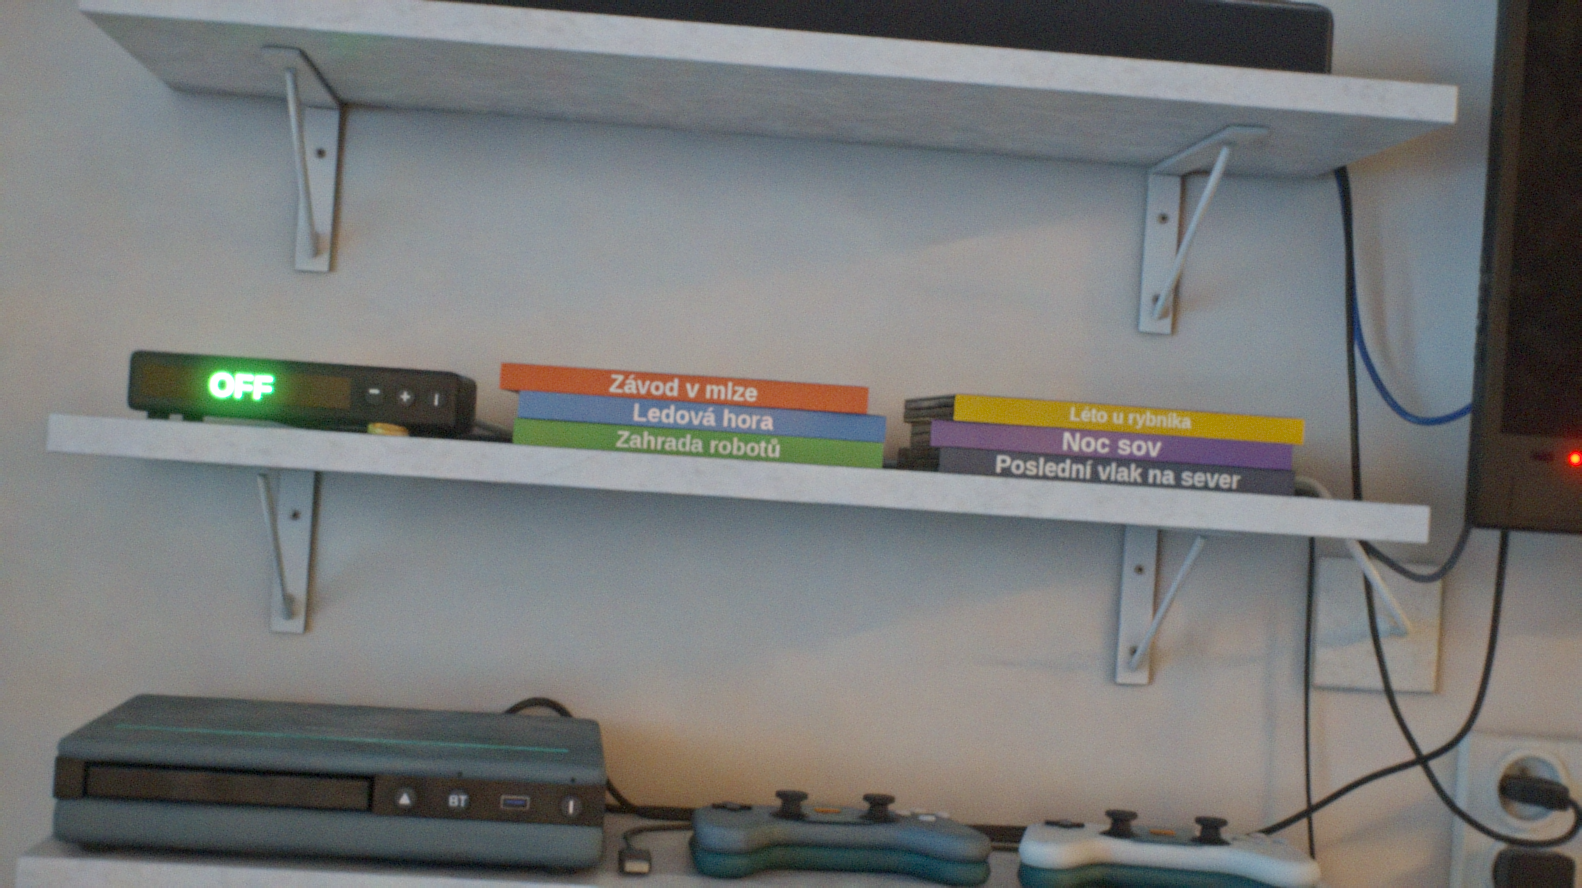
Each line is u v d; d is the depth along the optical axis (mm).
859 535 1409
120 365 1372
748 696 1403
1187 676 1425
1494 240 1320
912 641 1411
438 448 1140
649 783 1398
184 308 1376
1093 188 1421
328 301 1383
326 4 1136
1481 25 1442
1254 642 1429
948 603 1413
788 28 1257
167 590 1374
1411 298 1438
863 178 1410
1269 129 1244
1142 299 1418
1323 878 1432
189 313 1376
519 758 1165
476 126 1390
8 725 1366
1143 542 1417
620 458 1147
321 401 1194
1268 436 1229
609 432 1193
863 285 1409
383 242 1385
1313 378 1432
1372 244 1436
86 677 1370
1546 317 1321
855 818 1245
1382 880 1435
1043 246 1419
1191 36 1276
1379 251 1436
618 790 1396
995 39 1267
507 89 1284
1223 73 1173
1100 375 1421
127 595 1372
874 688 1409
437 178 1388
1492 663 1346
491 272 1391
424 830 1150
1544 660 1444
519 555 1392
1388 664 1427
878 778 1409
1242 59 1278
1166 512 1170
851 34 1260
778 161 1405
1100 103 1197
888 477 1159
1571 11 1322
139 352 1191
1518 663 1443
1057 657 1419
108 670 1371
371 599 1384
